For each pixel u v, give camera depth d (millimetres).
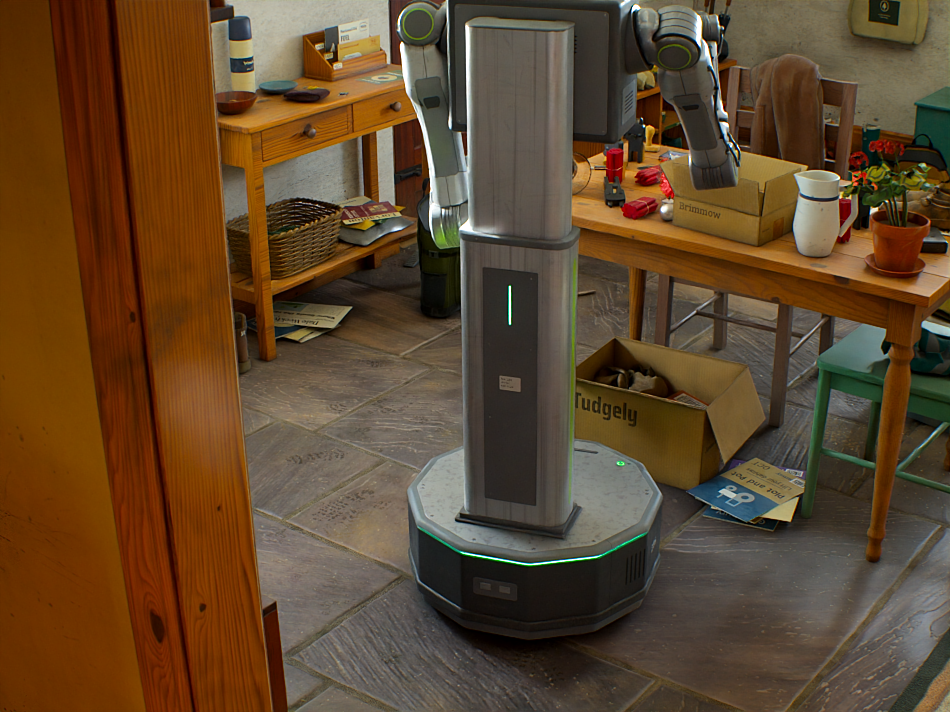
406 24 2838
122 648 2035
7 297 1894
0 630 2290
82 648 2118
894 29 6127
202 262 1751
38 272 1821
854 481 3715
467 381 2923
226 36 4445
